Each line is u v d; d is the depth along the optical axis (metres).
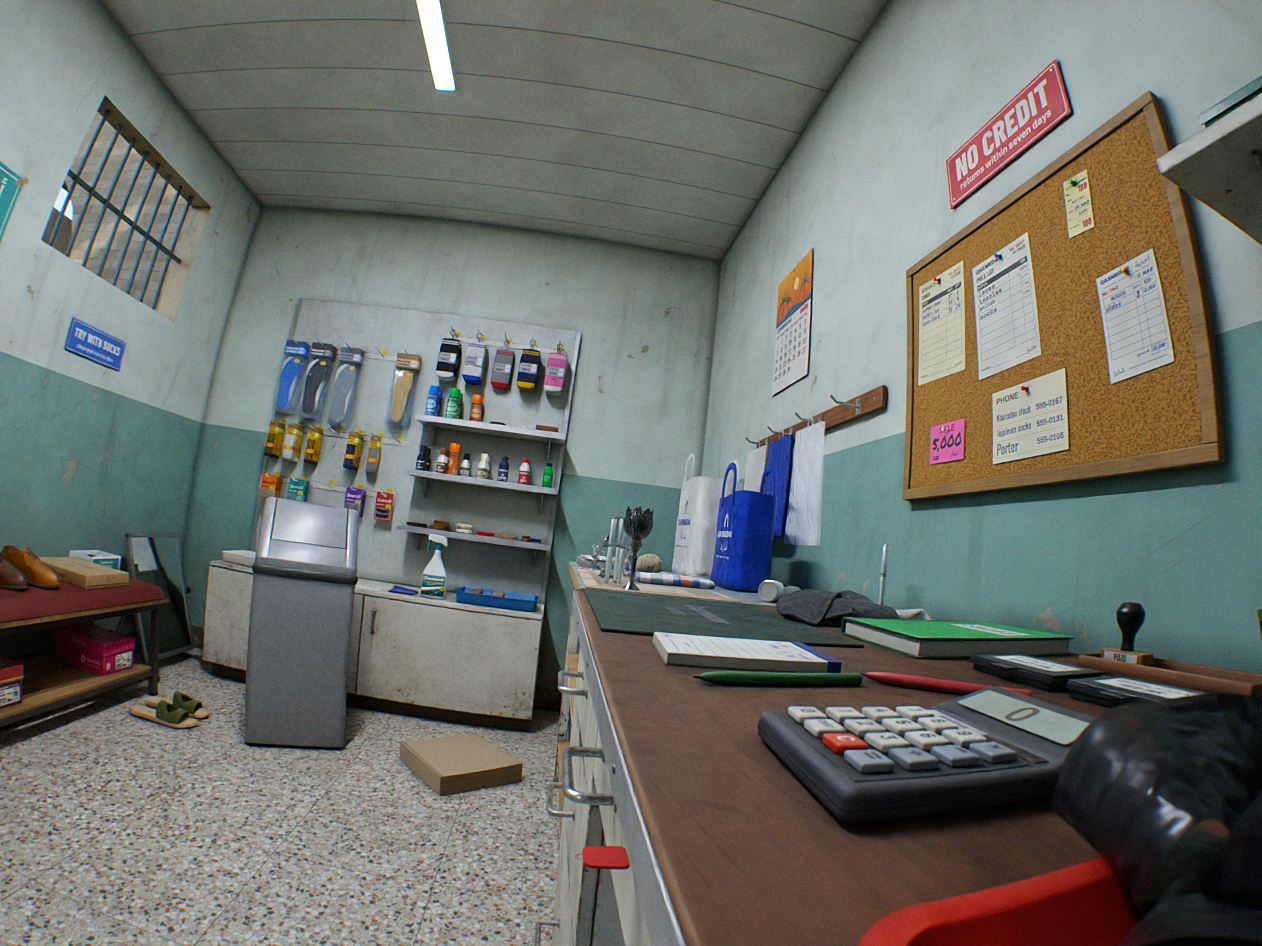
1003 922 0.093
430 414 2.550
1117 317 0.599
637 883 0.173
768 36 1.501
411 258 2.794
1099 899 0.096
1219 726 0.117
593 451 2.831
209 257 2.313
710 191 2.414
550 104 1.927
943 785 0.186
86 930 0.560
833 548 1.385
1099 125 0.625
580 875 0.547
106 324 1.693
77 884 0.654
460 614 2.264
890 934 0.090
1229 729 0.116
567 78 1.782
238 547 2.486
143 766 1.188
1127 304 0.582
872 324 1.321
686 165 2.244
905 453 1.087
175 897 0.761
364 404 2.655
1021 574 0.753
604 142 2.141
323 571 1.751
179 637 2.104
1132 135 0.553
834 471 1.440
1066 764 0.137
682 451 2.902
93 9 1.116
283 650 1.652
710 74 1.705
